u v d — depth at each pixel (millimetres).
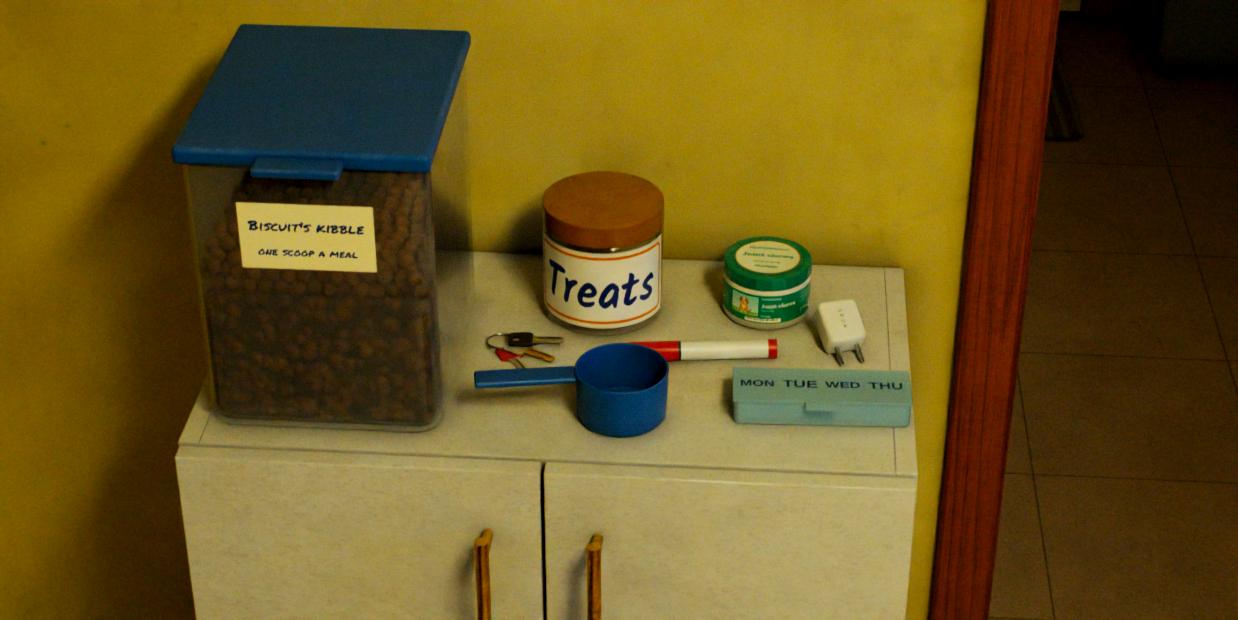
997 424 2140
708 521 1794
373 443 1815
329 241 1730
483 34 1975
